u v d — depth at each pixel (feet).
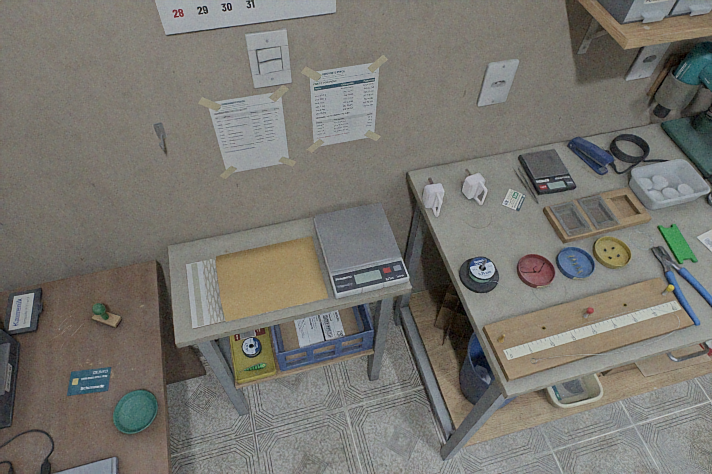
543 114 4.279
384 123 3.850
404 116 3.847
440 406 5.452
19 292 3.918
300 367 5.195
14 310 3.830
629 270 3.808
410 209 4.899
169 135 3.388
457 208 4.107
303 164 3.974
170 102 3.181
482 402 3.993
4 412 3.331
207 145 3.549
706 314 3.610
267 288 3.912
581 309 3.541
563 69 3.904
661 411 6.012
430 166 4.436
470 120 4.089
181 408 5.886
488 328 3.439
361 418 5.874
